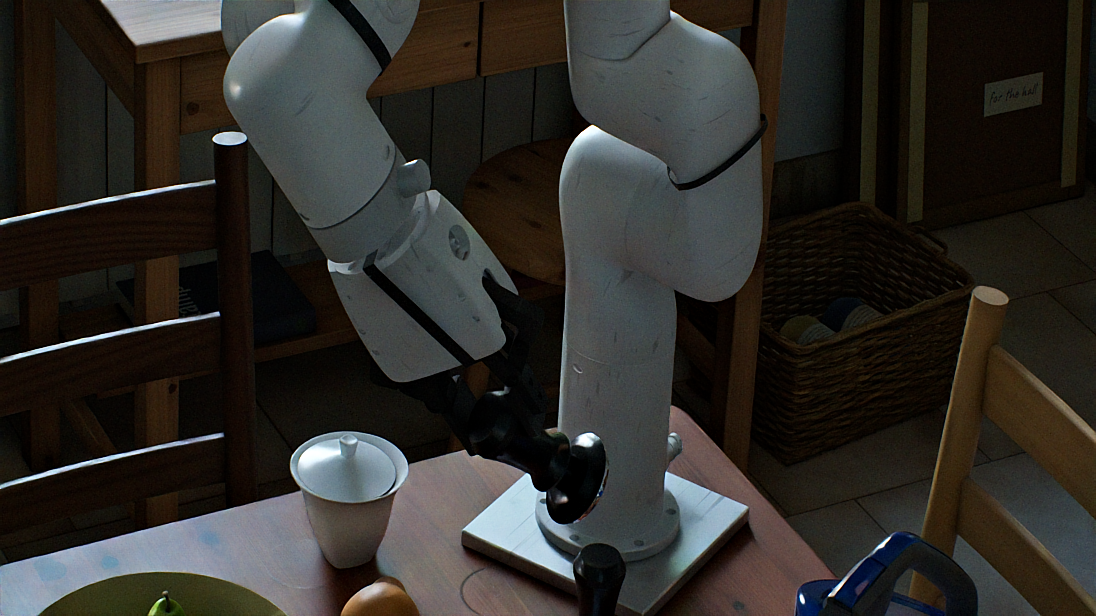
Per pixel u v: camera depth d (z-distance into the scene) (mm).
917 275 4525
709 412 4446
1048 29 4917
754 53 3983
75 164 4158
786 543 2753
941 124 4867
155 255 3003
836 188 4953
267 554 2690
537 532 2718
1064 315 4731
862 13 4768
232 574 2663
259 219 4328
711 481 2825
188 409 4366
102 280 4249
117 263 2988
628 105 2494
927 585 2934
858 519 4250
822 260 4820
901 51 4790
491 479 2806
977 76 4875
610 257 2599
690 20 3923
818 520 4242
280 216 4344
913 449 4401
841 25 4845
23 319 4142
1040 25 4908
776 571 2718
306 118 2034
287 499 2760
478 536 2707
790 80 4838
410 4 2085
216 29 3575
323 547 2673
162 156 3625
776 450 4353
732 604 2674
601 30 2486
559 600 2663
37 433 4193
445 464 2821
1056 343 4662
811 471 4339
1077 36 4942
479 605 2650
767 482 4309
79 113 4131
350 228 2075
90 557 2670
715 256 2532
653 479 2690
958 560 4186
